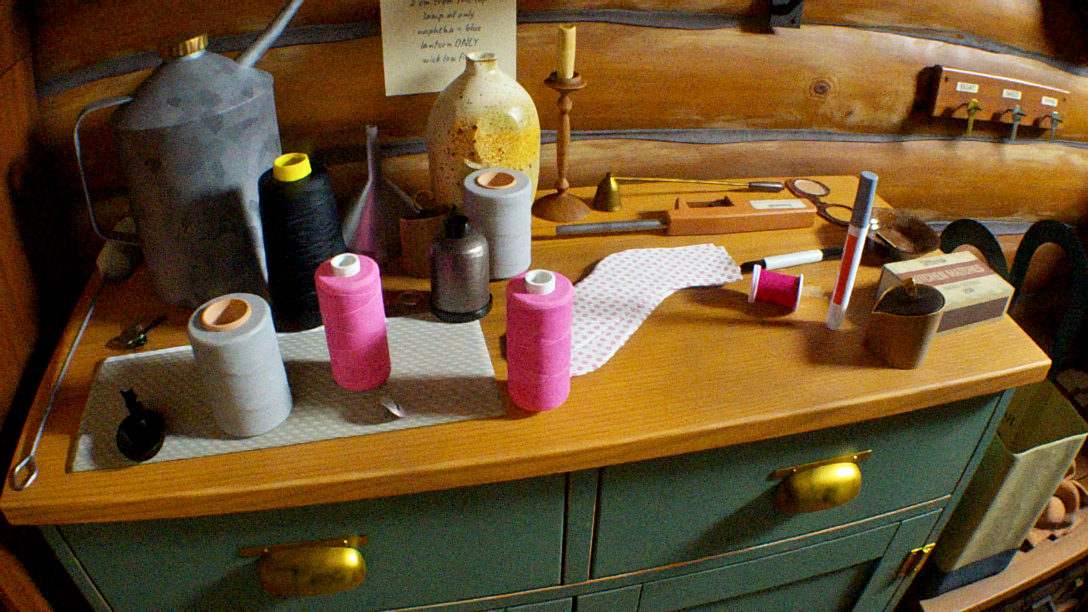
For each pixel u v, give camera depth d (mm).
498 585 586
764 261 651
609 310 587
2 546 449
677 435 491
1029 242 793
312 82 665
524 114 620
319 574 502
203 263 567
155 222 541
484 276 569
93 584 492
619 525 571
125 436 448
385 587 557
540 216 726
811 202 775
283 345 547
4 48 462
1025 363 557
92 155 638
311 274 533
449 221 559
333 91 676
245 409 451
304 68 656
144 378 510
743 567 658
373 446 471
